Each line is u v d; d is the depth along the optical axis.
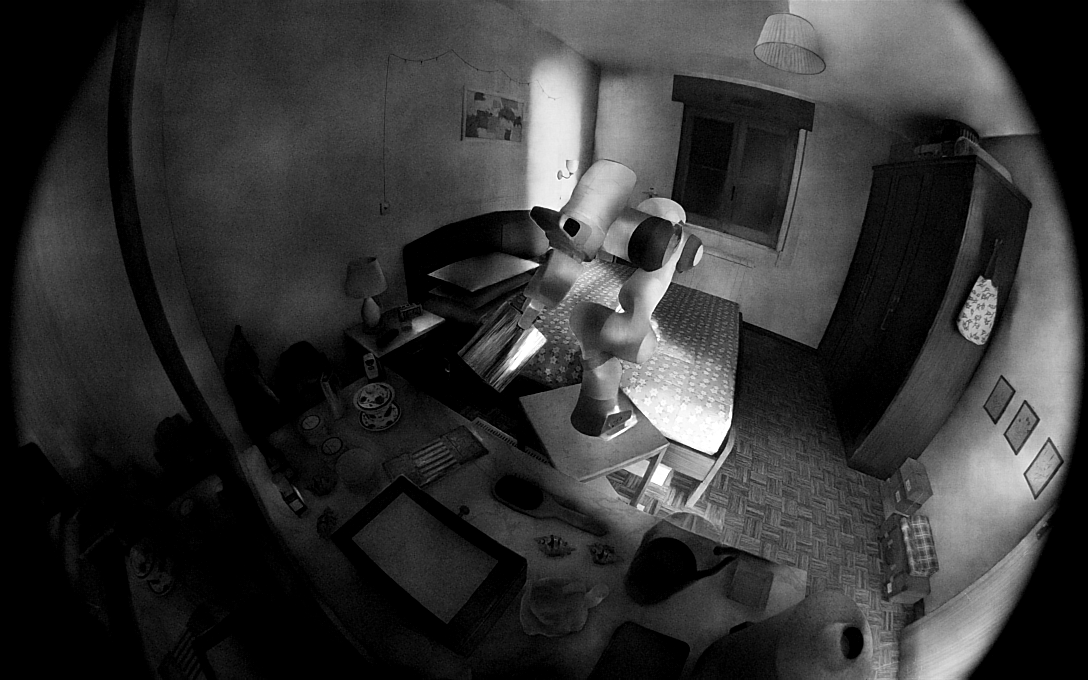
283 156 0.968
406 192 1.662
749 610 0.346
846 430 1.676
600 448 0.915
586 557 0.464
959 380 0.827
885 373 1.356
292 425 0.625
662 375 1.426
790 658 0.144
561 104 2.546
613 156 3.297
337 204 1.322
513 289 2.217
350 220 1.425
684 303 2.208
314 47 0.794
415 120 1.483
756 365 2.628
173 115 0.426
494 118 1.966
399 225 1.715
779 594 0.357
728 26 1.259
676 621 0.353
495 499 0.555
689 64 2.195
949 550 0.485
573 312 0.861
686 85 2.440
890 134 1.445
